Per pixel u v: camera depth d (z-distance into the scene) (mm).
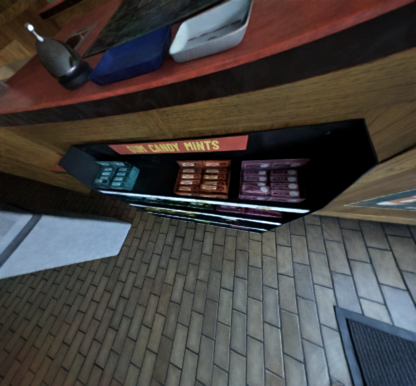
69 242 775
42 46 218
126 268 1052
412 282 637
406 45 126
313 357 626
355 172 195
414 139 229
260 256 820
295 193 277
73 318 1019
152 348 805
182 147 328
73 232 782
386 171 304
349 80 161
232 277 820
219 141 283
